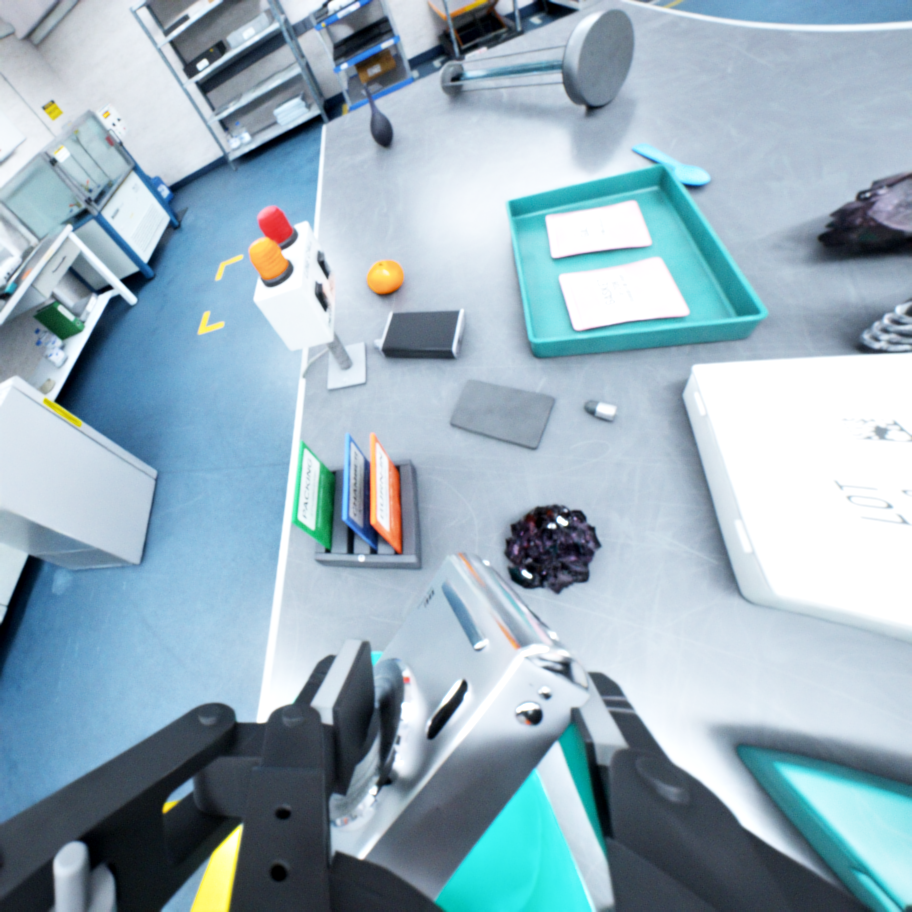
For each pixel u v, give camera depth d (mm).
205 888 740
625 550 302
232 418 1915
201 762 69
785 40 504
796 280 331
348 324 673
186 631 1360
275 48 3548
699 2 1846
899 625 192
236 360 2175
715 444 276
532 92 790
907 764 192
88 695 1386
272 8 2980
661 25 684
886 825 168
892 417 227
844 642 214
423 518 423
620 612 279
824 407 245
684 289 390
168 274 3430
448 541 394
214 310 2628
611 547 309
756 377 277
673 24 665
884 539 204
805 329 307
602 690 72
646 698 240
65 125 3951
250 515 1528
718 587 252
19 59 3653
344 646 107
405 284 656
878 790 172
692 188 453
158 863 58
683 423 327
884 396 234
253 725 82
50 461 1449
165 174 4868
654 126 547
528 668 69
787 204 374
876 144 365
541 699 68
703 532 275
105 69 3967
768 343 317
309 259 472
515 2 2286
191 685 1224
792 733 206
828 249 332
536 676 68
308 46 3498
